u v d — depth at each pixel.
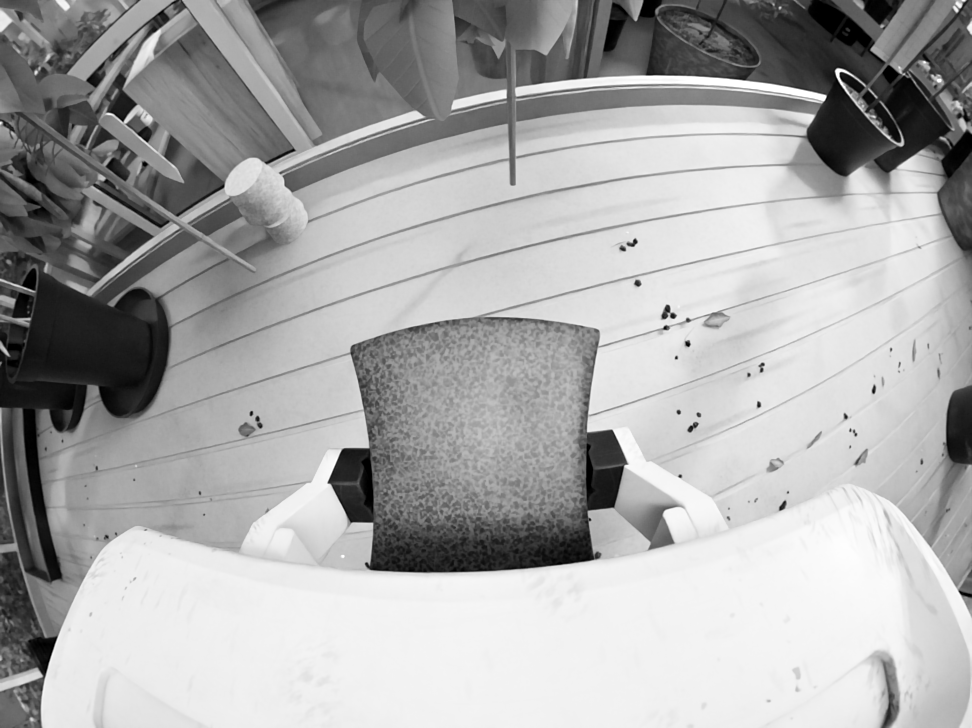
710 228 0.371
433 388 0.093
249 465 0.376
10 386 0.264
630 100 0.401
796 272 0.348
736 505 0.311
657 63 1.075
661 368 0.350
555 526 0.083
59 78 0.084
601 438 0.093
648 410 0.344
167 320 0.431
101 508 0.396
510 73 0.212
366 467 0.098
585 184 0.398
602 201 0.390
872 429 0.293
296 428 0.382
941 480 0.238
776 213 0.365
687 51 0.883
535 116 0.419
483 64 1.286
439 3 0.082
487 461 0.088
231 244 0.438
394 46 0.096
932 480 0.243
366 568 0.342
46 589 0.376
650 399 0.349
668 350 0.352
